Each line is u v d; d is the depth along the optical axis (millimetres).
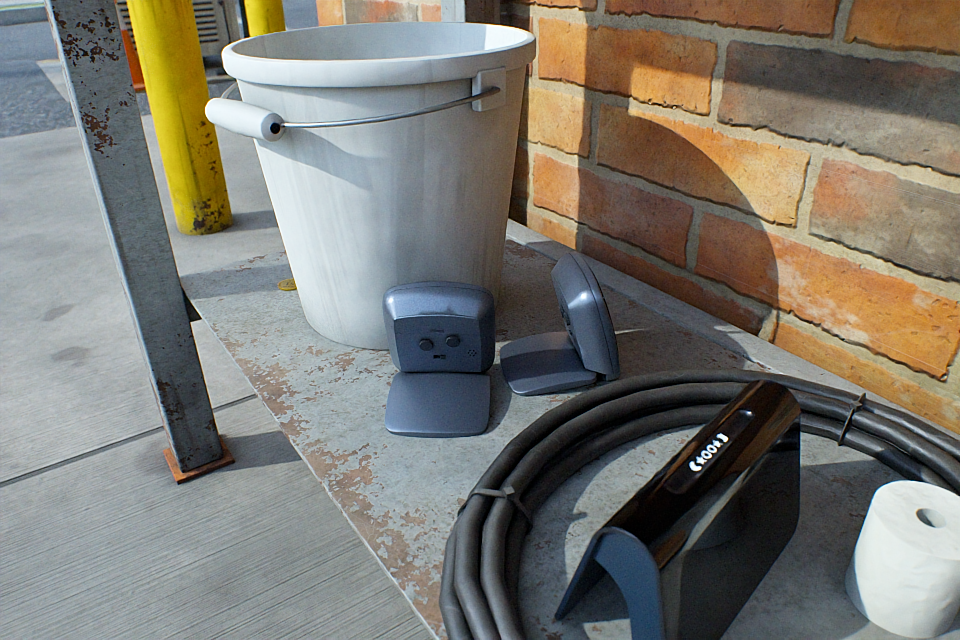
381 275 548
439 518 421
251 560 675
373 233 527
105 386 947
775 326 623
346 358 583
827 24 505
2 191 1737
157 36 1244
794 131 552
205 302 679
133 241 651
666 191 684
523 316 642
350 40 657
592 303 495
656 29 635
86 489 766
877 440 455
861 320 552
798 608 357
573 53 733
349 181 503
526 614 359
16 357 1018
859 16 484
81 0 552
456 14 767
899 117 482
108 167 613
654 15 632
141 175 632
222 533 707
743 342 604
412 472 458
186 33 1269
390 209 516
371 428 500
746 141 592
